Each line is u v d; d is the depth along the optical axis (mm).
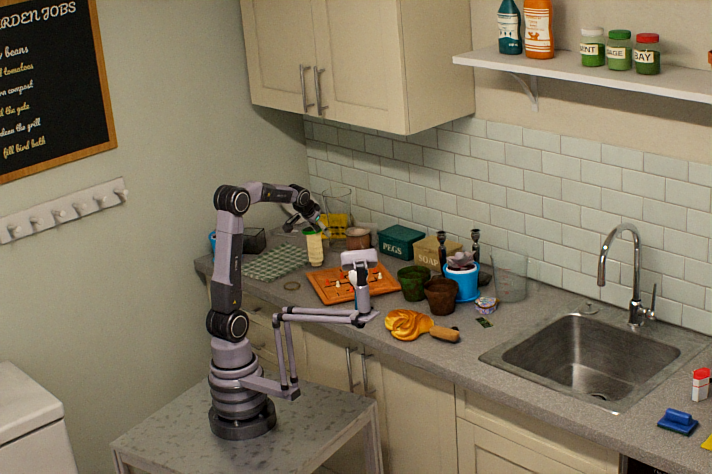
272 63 3479
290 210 3988
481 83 3219
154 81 3469
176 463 2804
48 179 3271
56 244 3349
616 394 2922
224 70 3663
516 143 3180
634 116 2815
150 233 3607
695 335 2855
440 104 3151
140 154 3501
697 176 2708
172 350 3796
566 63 2752
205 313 3866
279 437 2896
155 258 3647
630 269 2994
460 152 3382
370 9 3021
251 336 3691
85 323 3500
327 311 2606
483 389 2739
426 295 3121
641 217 2902
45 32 3116
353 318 2505
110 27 3296
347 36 3140
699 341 2823
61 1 3127
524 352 2955
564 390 2650
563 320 3064
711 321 2823
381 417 3219
